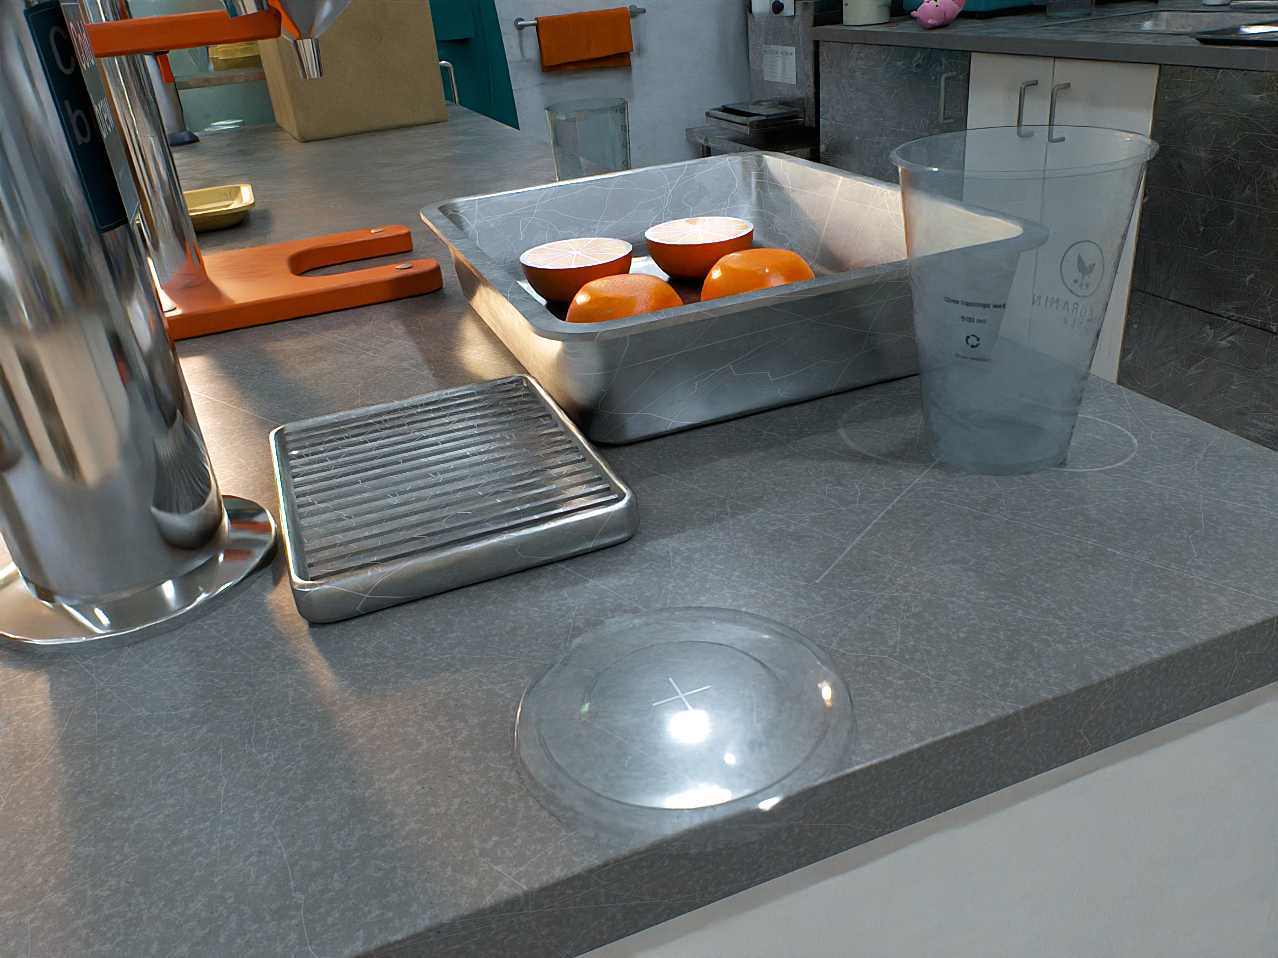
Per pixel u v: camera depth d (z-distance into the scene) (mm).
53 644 355
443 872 256
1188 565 346
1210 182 1657
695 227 694
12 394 330
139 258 351
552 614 353
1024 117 2014
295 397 563
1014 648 315
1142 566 348
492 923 249
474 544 365
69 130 318
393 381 572
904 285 478
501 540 368
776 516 400
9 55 299
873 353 492
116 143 352
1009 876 341
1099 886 364
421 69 1528
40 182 312
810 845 281
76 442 342
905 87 2347
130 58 660
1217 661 317
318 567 388
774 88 3044
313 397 560
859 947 326
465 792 280
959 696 297
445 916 244
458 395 498
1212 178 1651
